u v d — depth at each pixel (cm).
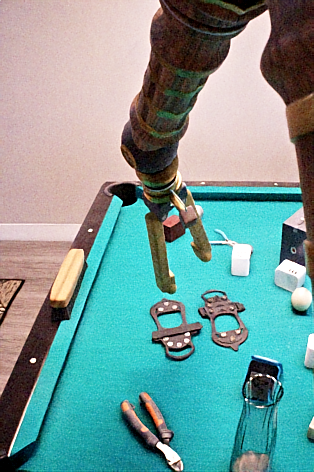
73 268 120.3
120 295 126.1
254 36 244.3
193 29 37.2
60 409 91.5
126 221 163.2
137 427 84.3
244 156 276.4
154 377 99.1
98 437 85.0
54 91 272.1
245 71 254.1
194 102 56.2
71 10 249.0
